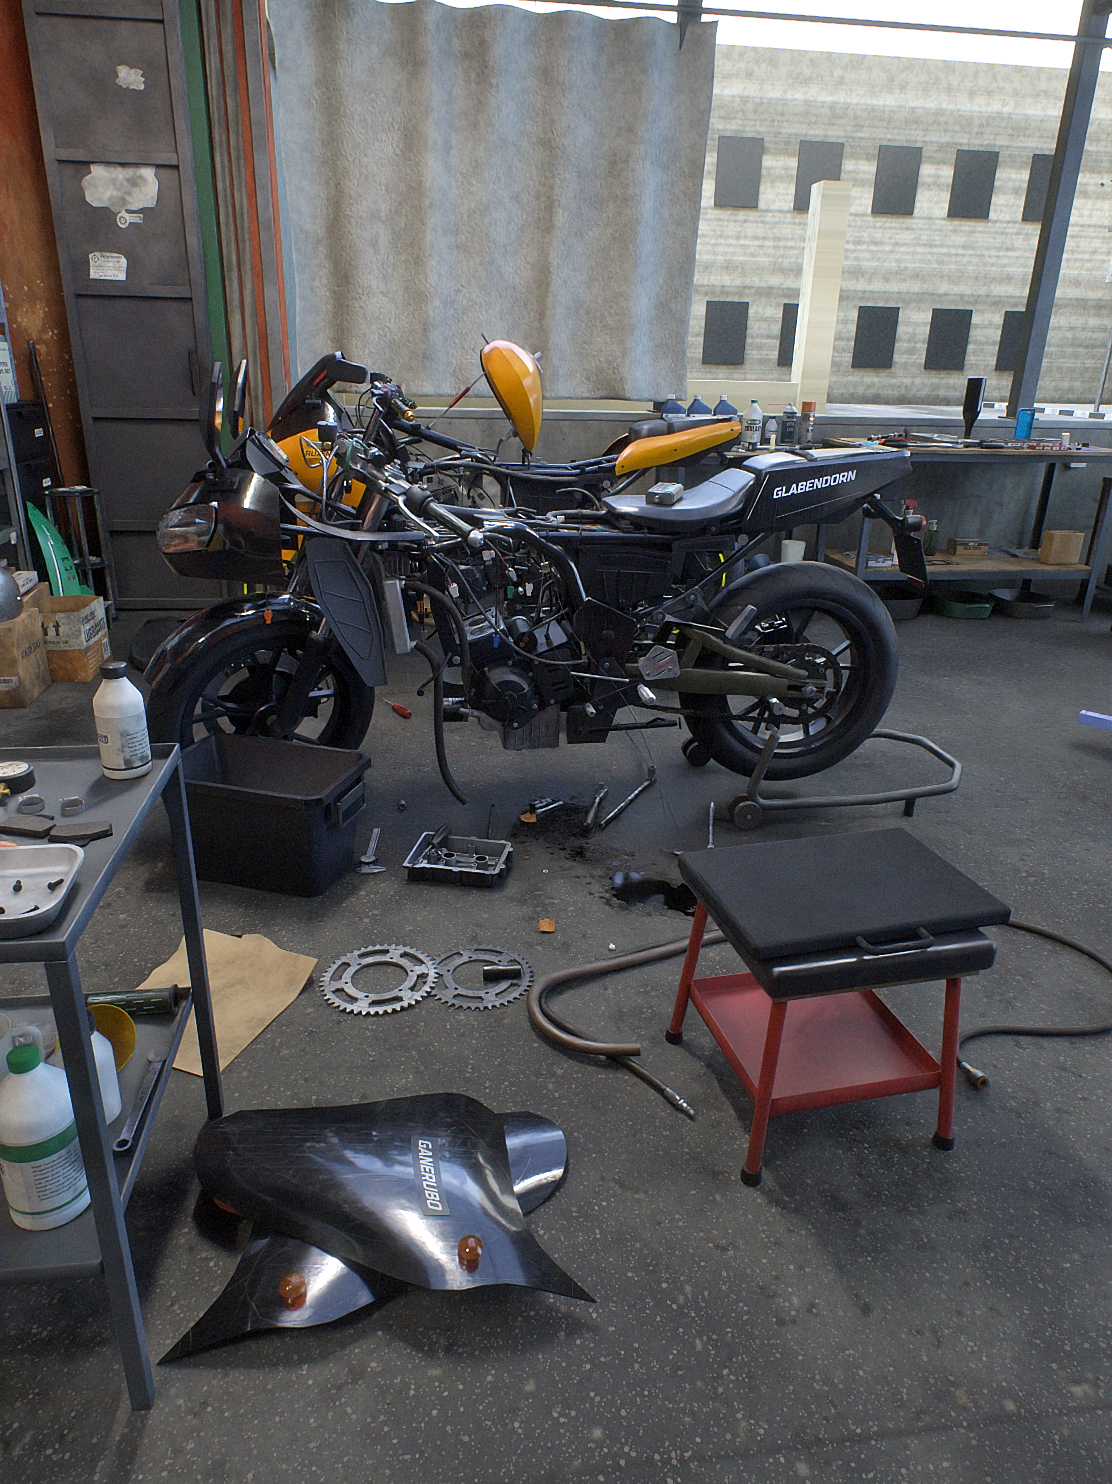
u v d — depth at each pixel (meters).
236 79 3.921
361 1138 1.422
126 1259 1.056
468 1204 1.312
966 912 1.425
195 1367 1.182
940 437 4.610
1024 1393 1.177
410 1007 1.839
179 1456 1.087
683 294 4.464
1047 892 2.299
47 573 4.238
